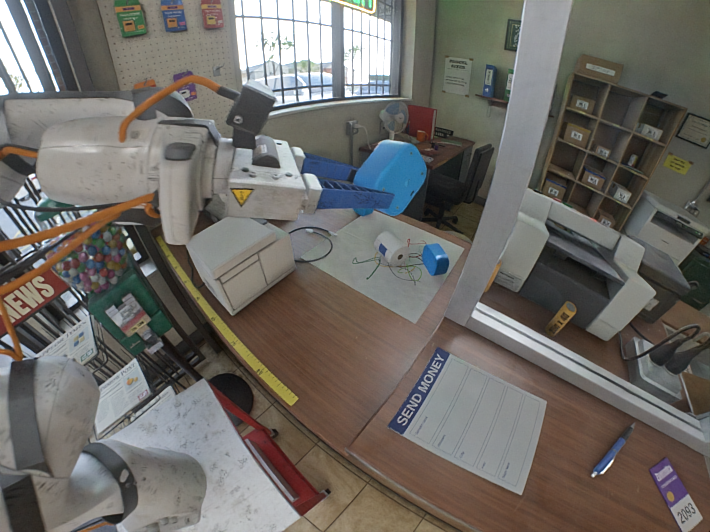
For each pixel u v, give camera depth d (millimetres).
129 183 145
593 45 1010
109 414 527
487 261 282
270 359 483
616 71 898
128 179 143
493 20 1409
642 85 911
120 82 501
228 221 601
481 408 261
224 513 289
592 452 179
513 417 243
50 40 313
